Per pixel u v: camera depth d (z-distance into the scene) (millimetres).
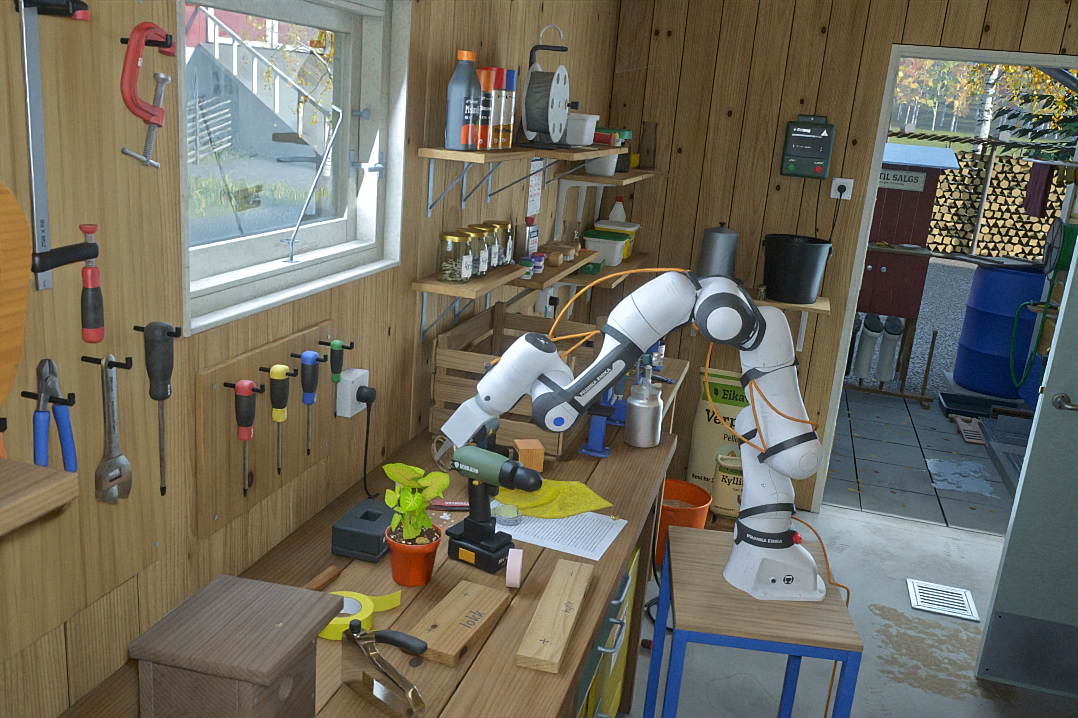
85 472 1239
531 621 1567
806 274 3853
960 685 3081
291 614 1119
